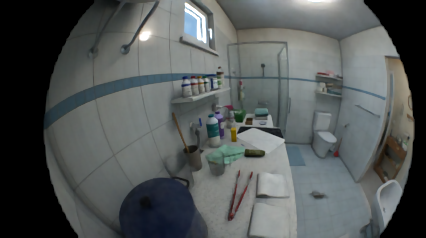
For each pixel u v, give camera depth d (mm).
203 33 839
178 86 569
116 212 191
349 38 719
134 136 338
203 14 713
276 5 787
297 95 1935
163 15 314
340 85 1491
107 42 137
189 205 227
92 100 157
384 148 617
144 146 386
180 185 288
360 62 716
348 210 609
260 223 296
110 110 231
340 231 434
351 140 1257
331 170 1369
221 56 1131
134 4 134
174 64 507
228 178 551
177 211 202
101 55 139
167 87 491
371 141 712
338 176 1196
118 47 192
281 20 1177
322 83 1531
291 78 1843
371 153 680
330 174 1302
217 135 806
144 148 385
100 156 191
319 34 1219
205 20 774
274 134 950
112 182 219
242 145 837
